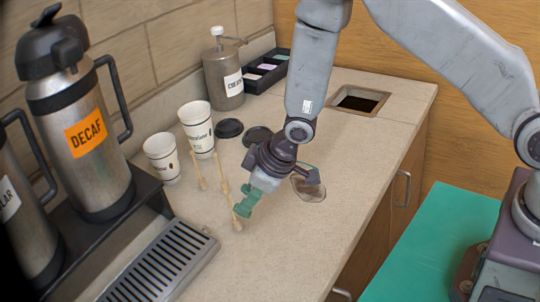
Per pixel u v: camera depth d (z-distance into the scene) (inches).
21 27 17.30
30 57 12.28
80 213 17.94
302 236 26.24
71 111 15.40
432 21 14.49
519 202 17.57
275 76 49.07
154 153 27.14
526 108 14.66
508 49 14.44
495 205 30.39
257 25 52.77
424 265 24.79
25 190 12.51
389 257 25.45
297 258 24.30
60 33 13.81
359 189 31.41
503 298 16.88
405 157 43.23
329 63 17.92
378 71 54.03
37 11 18.70
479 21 14.94
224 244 24.63
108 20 27.42
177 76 39.12
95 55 26.74
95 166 17.62
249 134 37.21
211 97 41.67
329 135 38.74
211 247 24.01
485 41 14.15
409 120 41.93
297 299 21.14
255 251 24.45
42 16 12.51
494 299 17.24
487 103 15.18
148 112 34.62
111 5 27.31
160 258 21.27
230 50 41.07
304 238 26.08
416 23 14.77
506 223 17.58
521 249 15.94
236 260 23.45
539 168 15.35
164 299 18.28
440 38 14.72
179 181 30.43
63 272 14.14
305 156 35.30
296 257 24.37
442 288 22.90
